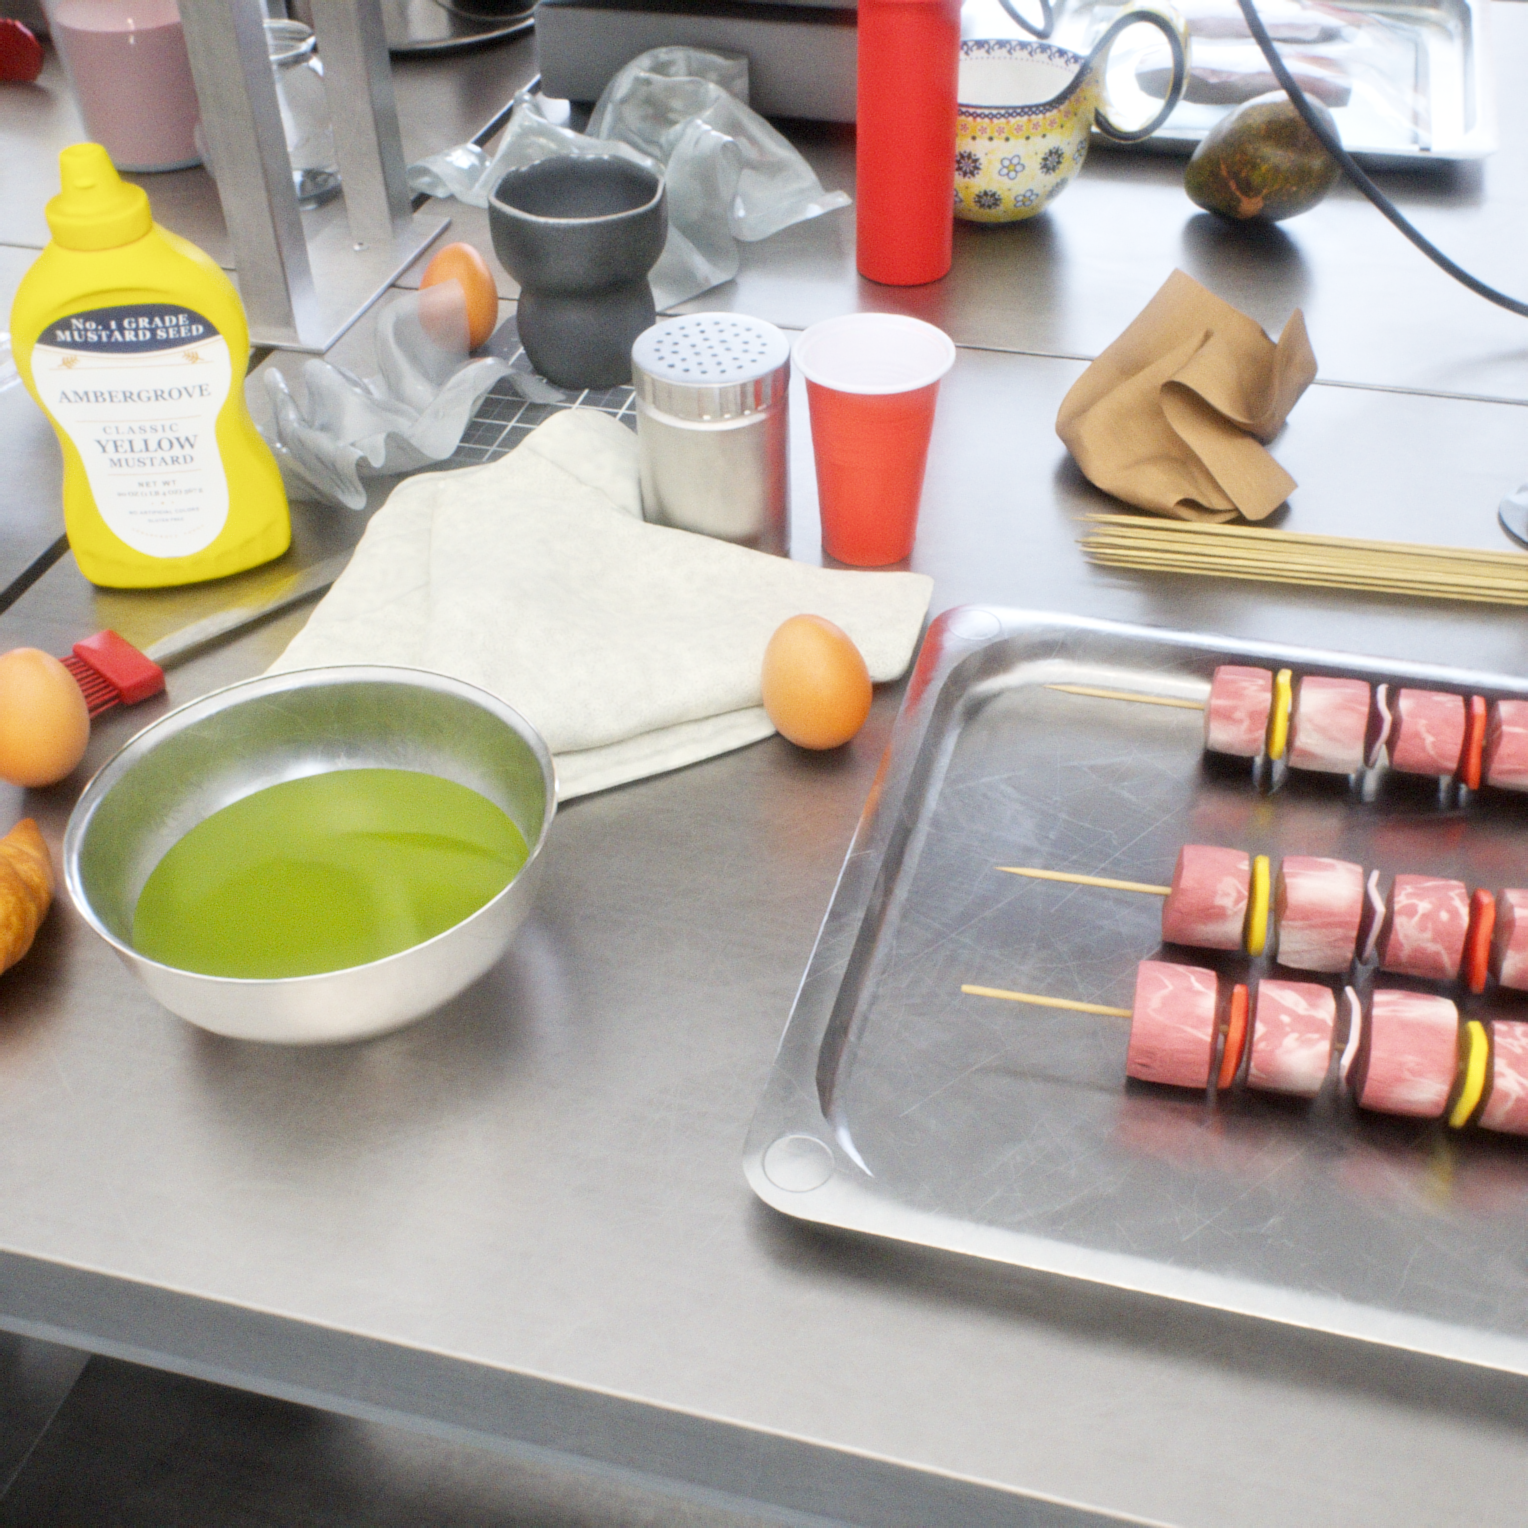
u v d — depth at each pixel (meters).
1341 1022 0.592
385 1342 0.534
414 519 0.838
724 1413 0.513
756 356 0.787
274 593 0.821
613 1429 0.530
